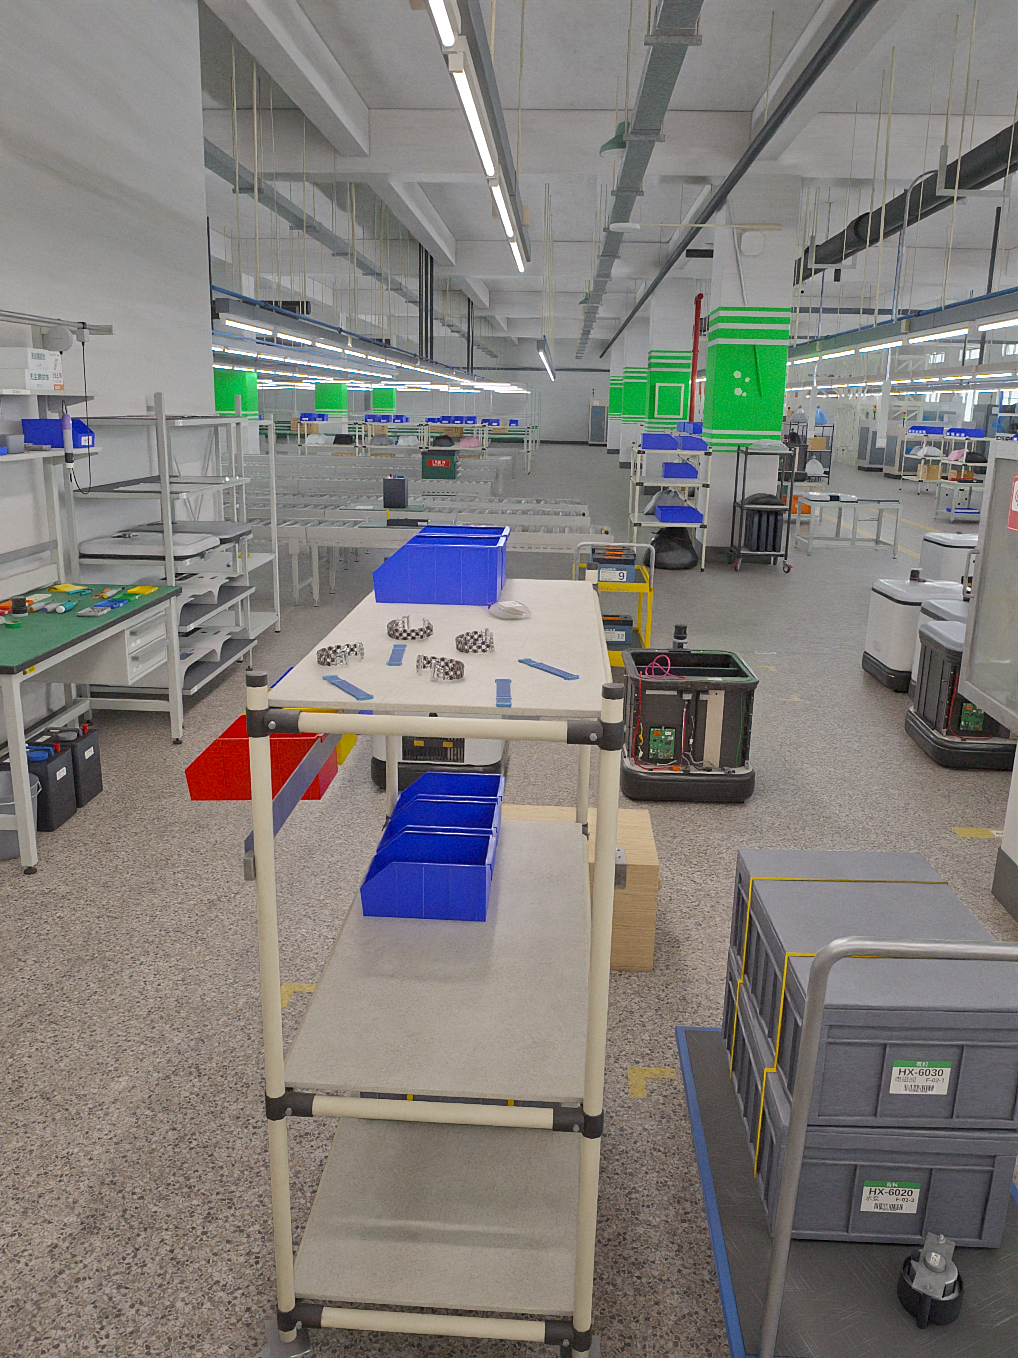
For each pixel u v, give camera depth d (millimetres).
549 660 1618
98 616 4034
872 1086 1695
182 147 6206
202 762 1867
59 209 4733
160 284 5957
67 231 4819
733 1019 2244
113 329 4413
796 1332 1599
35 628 3808
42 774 3775
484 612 1980
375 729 1351
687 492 14853
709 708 4163
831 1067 1687
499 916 2042
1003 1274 1712
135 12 5455
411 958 1880
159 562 4892
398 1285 1650
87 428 4249
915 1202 1749
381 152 10219
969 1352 1565
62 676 4314
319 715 1359
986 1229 1748
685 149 10053
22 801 3423
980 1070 1683
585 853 2372
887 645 5993
